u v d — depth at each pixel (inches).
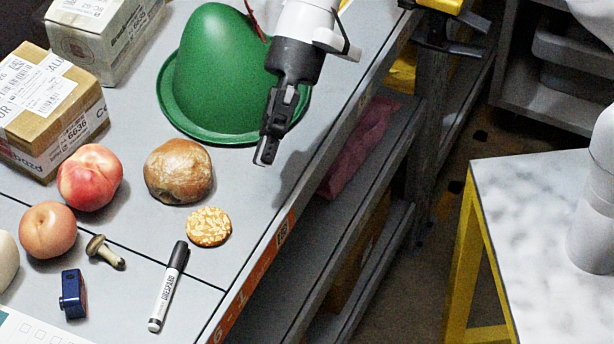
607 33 49.03
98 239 53.90
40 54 58.92
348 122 61.22
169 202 56.49
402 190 101.39
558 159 64.71
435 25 66.13
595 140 52.39
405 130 77.87
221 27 58.41
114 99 61.86
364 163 75.94
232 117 59.13
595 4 47.78
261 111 59.47
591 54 93.08
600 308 57.83
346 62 63.36
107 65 60.65
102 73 61.50
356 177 75.13
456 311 76.80
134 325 51.99
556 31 103.31
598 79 96.86
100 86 58.10
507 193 63.12
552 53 95.01
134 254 54.73
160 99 61.32
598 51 93.22
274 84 59.77
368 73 62.73
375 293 94.00
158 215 56.33
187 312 52.41
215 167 58.37
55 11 59.81
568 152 65.05
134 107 61.41
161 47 64.57
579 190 63.13
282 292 69.08
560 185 63.41
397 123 78.33
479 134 105.69
